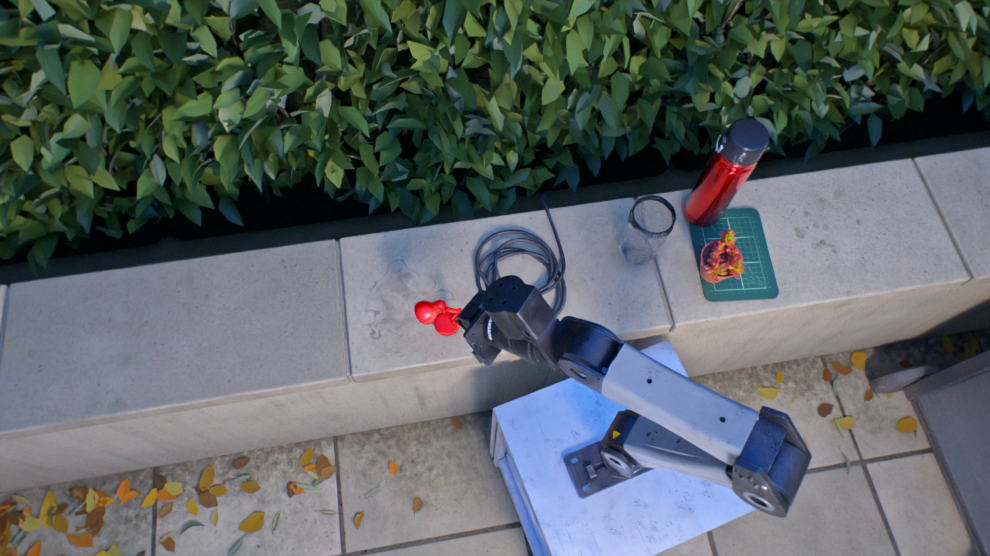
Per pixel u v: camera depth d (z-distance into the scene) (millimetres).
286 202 1668
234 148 1227
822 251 1210
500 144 1332
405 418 1557
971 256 1215
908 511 1566
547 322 836
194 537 1501
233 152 1223
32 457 1307
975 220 1246
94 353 1099
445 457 1584
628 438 979
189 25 990
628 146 1537
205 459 1568
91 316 1124
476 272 1176
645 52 1308
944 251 1217
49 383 1077
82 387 1076
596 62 1303
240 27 1153
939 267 1204
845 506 1566
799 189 1262
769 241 1215
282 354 1107
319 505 1533
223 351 1106
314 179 1599
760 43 1234
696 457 865
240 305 1139
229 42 1152
